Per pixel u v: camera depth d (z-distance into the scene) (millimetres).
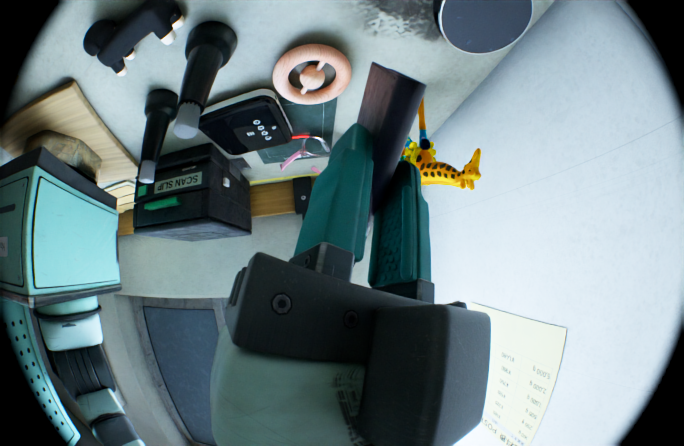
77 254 126
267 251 552
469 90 246
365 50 180
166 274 497
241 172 447
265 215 542
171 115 178
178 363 535
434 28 146
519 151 207
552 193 165
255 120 236
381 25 147
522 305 213
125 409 315
